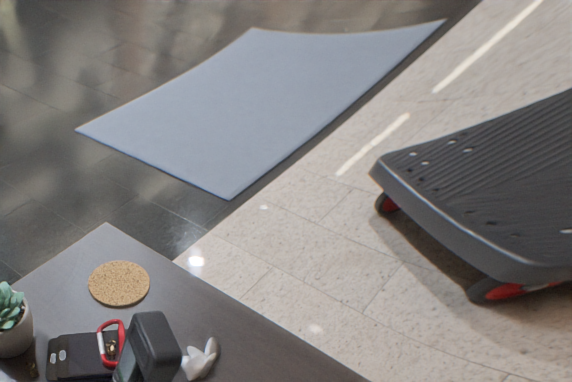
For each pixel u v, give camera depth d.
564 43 1.722
